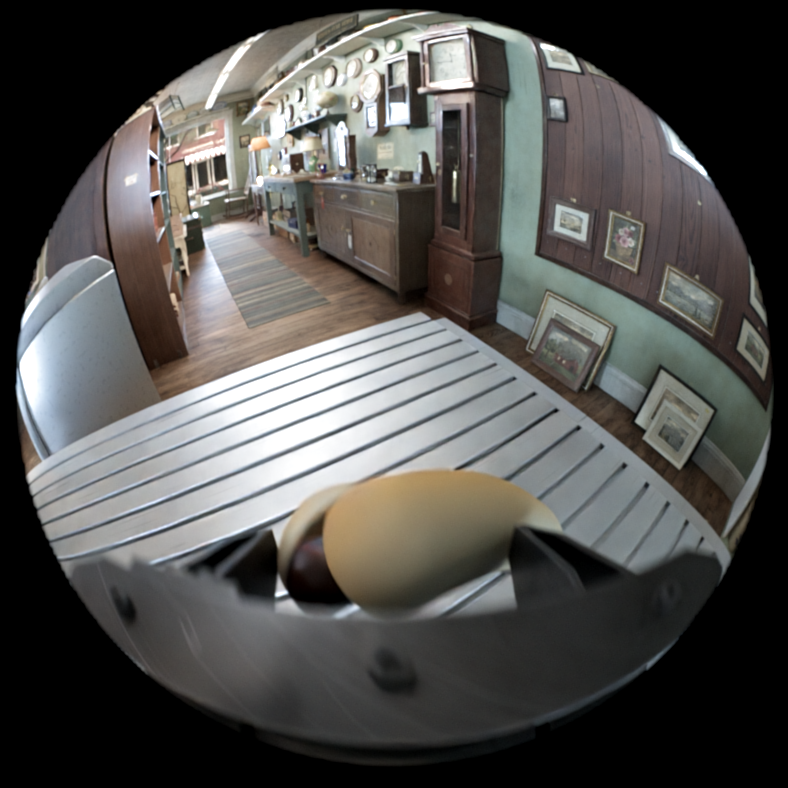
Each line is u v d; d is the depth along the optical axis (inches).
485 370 24.23
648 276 47.62
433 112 71.17
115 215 50.57
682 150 24.84
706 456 44.81
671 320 46.10
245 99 195.27
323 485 16.60
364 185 85.09
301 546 3.55
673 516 13.24
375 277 100.79
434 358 24.79
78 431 32.45
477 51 41.47
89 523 13.03
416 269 91.24
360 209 93.40
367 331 27.96
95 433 18.92
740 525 26.59
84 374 32.56
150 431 19.34
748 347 30.60
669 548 12.25
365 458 17.92
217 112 189.74
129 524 13.74
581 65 29.47
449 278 82.96
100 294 32.26
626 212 45.90
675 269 41.13
